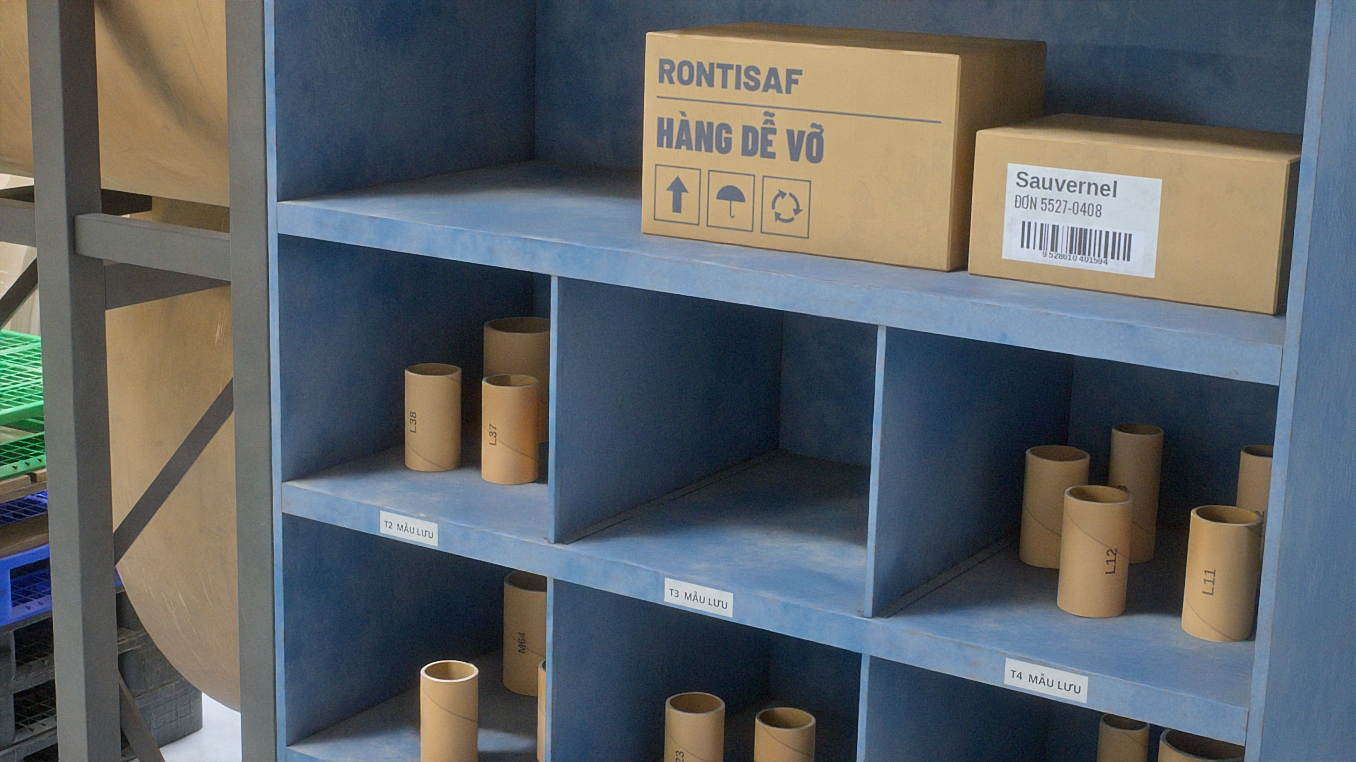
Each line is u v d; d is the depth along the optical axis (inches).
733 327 85.90
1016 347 77.63
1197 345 62.65
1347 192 62.80
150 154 116.58
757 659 91.75
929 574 74.18
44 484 152.08
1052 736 85.99
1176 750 76.65
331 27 82.48
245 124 99.49
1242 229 65.34
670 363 82.30
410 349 89.42
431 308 90.19
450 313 91.33
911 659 69.85
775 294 70.14
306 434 84.75
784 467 87.99
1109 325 64.02
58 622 113.22
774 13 86.88
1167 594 73.80
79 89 106.68
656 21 89.99
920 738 75.61
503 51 91.72
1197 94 78.01
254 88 98.78
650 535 78.69
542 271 75.13
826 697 91.53
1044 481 75.54
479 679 94.16
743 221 74.37
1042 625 70.45
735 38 73.43
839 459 89.03
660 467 82.81
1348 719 72.49
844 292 68.72
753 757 86.76
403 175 87.38
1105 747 78.87
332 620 87.78
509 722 89.59
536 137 94.46
